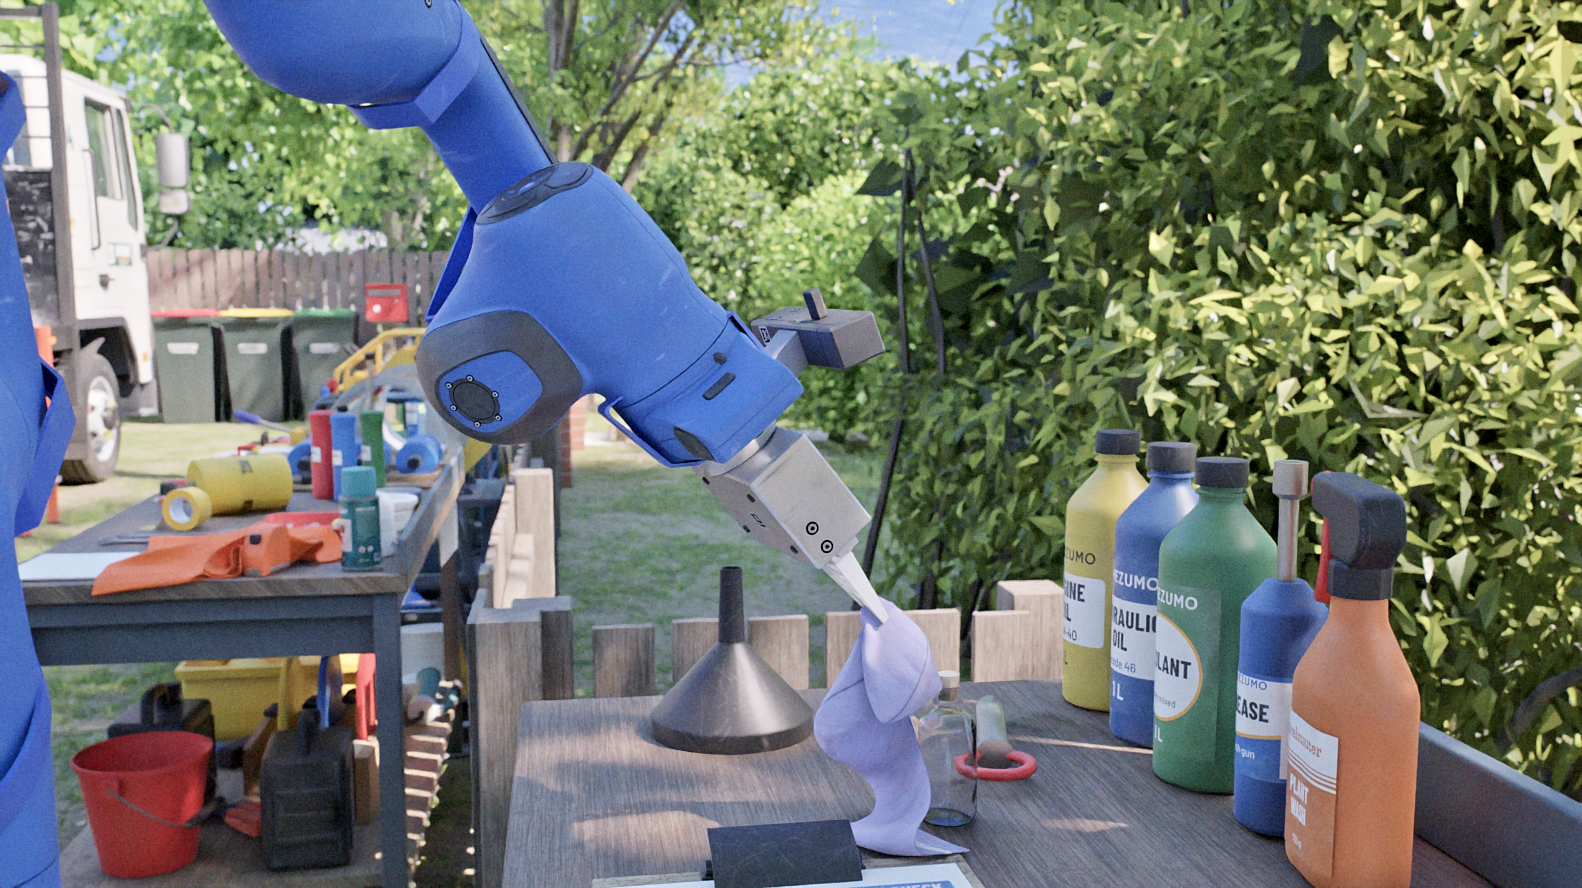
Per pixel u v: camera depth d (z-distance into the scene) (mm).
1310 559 2647
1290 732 901
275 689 3264
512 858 917
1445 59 2651
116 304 8868
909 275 5027
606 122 15958
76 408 8363
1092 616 1220
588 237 795
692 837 952
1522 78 2713
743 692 1139
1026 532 3734
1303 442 2514
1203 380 2523
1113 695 1156
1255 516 2591
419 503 2835
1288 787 904
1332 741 846
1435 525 2384
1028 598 2268
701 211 13602
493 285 821
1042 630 2278
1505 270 2612
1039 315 3318
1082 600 1225
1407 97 2890
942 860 904
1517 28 2616
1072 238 3121
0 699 628
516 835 955
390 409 12852
